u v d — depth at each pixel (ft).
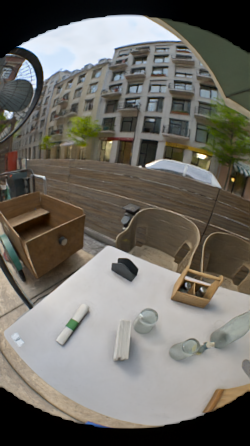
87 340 1.024
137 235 5.433
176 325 1.297
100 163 5.048
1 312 2.099
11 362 0.894
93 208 6.054
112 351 0.952
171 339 1.116
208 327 1.208
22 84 0.606
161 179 4.213
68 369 0.633
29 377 0.783
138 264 2.313
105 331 1.174
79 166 5.598
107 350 0.955
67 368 0.641
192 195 3.914
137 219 4.057
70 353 0.823
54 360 0.678
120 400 0.375
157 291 1.814
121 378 0.650
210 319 1.322
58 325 1.096
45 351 0.737
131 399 0.393
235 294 1.685
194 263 4.653
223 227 3.718
